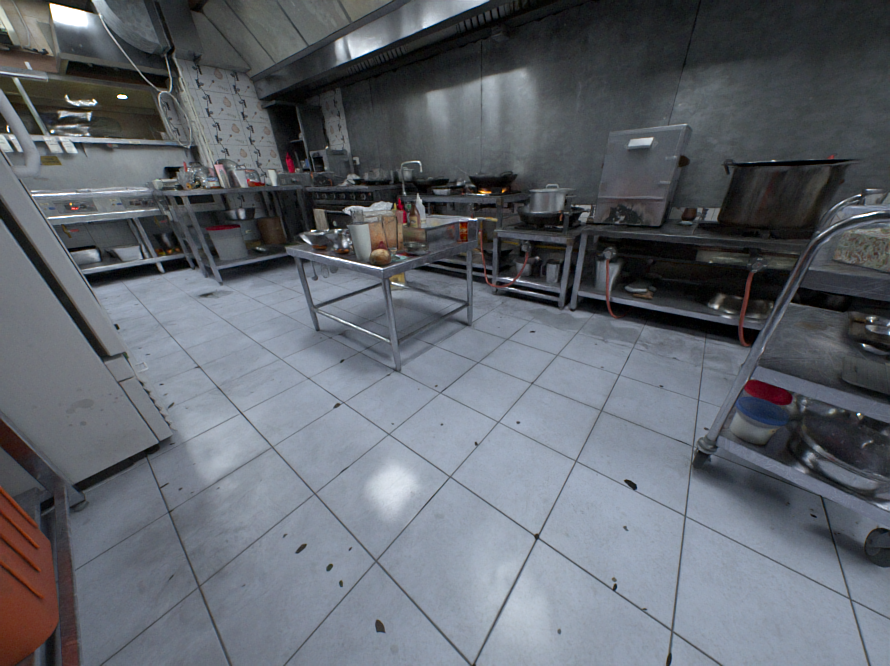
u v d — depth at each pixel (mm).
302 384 1577
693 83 1926
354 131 3944
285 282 3187
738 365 1588
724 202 1741
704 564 803
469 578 793
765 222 1568
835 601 726
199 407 1442
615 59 2109
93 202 3091
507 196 2486
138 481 1091
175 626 728
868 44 1509
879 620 693
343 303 2587
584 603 739
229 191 2989
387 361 1745
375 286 2421
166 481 1087
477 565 819
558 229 2202
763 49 1709
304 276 1944
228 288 3073
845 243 738
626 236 1849
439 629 707
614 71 2137
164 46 2968
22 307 857
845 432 846
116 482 1091
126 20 2731
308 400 1460
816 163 1407
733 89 1834
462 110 2934
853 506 773
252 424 1330
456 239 1812
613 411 1321
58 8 2724
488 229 3274
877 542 770
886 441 816
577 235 2080
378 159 3872
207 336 2116
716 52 1819
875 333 895
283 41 3037
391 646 683
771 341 941
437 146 3262
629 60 2067
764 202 1546
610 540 863
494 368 1644
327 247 1797
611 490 997
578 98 2326
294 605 756
